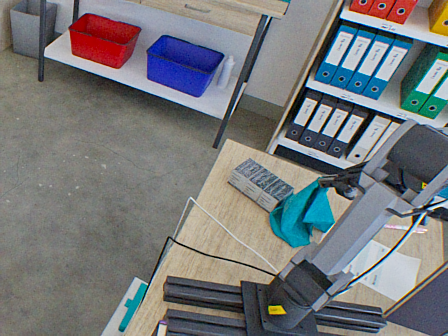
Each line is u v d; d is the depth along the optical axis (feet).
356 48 6.537
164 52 9.246
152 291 2.996
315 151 7.836
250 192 3.513
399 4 5.872
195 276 3.067
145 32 9.818
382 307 2.836
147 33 9.804
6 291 6.515
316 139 7.747
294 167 3.807
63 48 9.915
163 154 8.503
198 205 3.507
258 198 3.478
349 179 2.815
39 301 6.390
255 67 8.816
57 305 6.338
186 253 3.205
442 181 1.642
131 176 8.106
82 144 8.736
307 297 2.321
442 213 7.149
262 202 3.448
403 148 1.744
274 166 3.820
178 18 9.166
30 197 7.795
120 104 9.632
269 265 3.108
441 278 2.372
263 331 2.602
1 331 6.075
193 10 7.092
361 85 6.806
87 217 7.460
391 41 6.199
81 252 6.971
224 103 8.432
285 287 2.467
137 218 7.421
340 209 3.456
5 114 9.438
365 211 1.878
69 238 7.166
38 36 10.446
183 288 2.855
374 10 6.104
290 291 2.443
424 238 3.226
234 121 9.192
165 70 8.563
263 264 3.115
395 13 5.963
